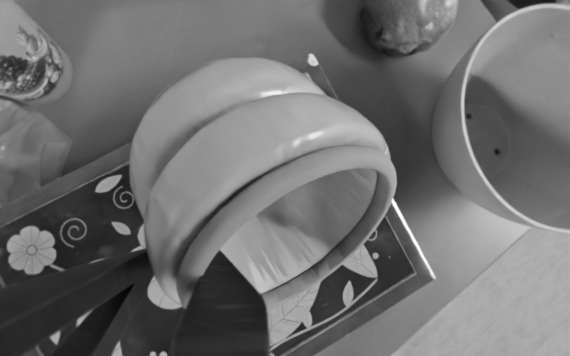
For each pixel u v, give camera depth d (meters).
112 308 0.117
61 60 0.319
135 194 0.132
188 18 0.360
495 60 0.341
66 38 0.344
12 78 0.271
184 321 0.075
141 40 0.353
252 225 0.183
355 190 0.161
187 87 0.123
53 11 0.344
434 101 0.386
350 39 0.379
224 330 0.071
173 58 0.355
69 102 0.340
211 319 0.076
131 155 0.133
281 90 0.126
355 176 0.156
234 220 0.096
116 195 0.249
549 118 0.358
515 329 1.225
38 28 0.286
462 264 0.376
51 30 0.343
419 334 1.182
